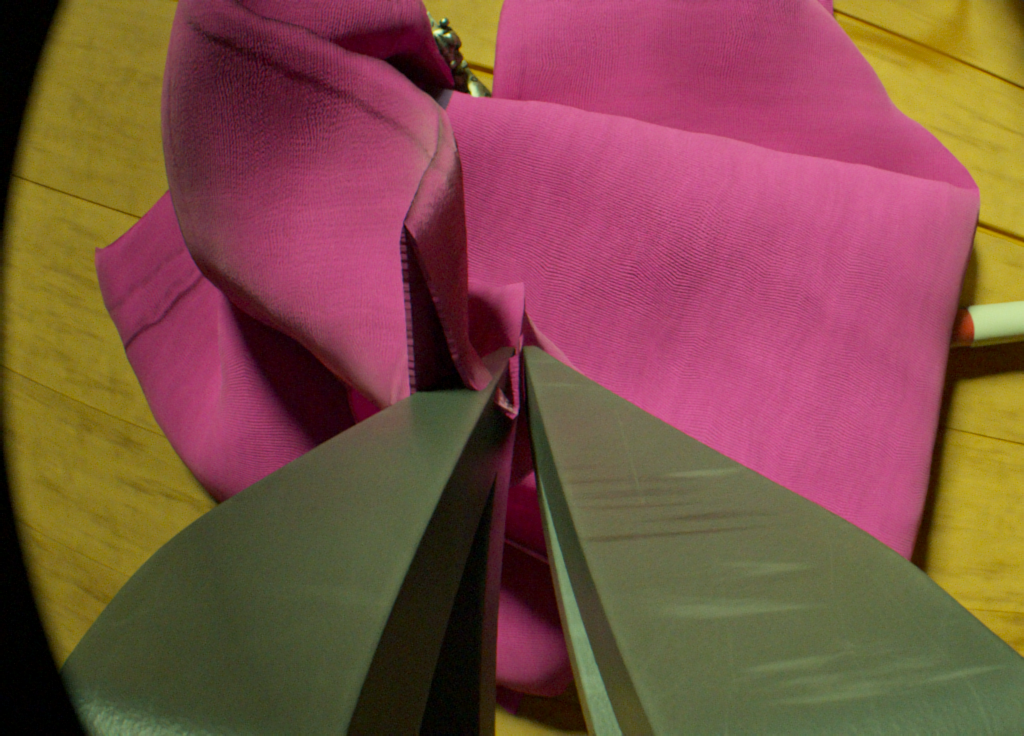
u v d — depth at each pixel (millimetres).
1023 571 198
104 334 101
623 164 131
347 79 80
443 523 53
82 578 96
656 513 56
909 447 162
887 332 157
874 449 157
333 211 84
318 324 85
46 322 92
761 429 148
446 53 119
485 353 94
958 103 185
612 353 139
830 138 163
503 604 128
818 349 151
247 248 81
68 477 95
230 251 81
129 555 103
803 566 51
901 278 157
